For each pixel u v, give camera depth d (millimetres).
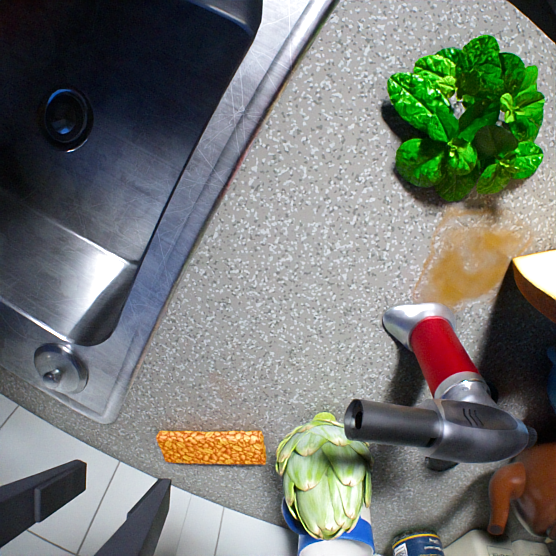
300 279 314
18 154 444
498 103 215
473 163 239
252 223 296
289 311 327
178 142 433
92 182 458
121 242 492
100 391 381
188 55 388
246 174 280
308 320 329
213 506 449
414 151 248
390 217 287
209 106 413
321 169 275
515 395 355
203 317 335
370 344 336
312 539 331
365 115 256
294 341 339
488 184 252
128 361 358
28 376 382
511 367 339
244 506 455
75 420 410
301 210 289
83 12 365
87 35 378
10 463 344
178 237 302
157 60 391
